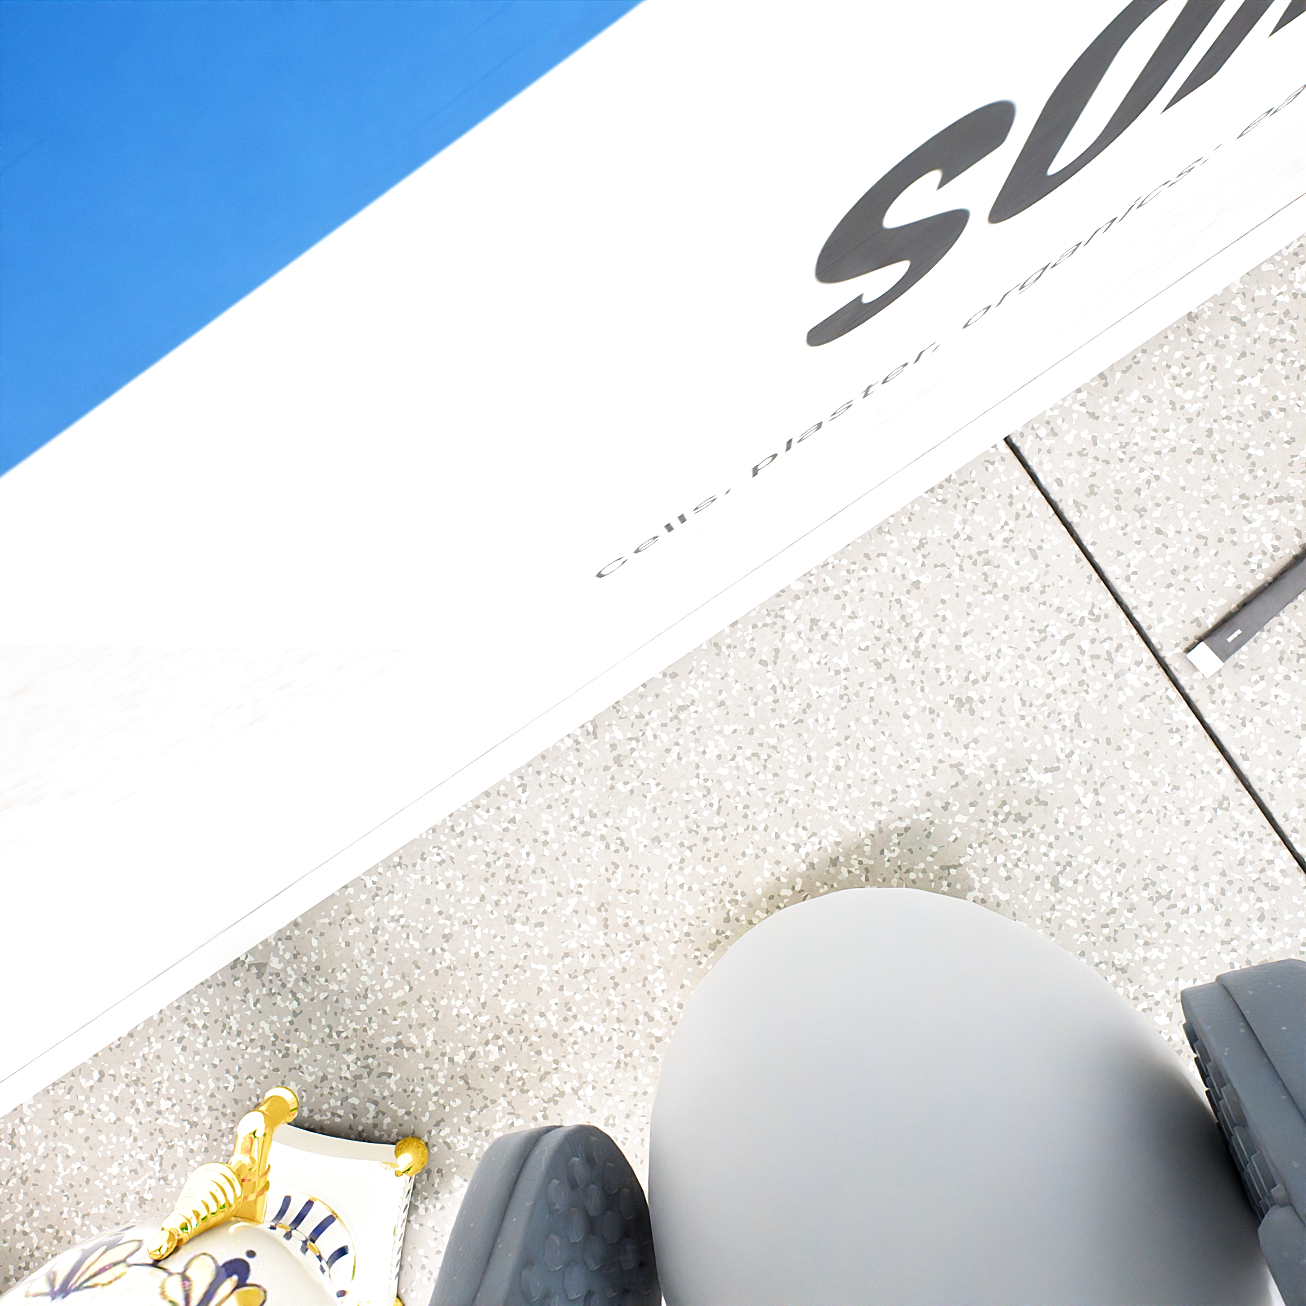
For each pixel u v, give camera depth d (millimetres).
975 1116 77
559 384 74
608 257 59
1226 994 77
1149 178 140
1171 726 359
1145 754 360
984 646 366
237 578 69
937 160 79
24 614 56
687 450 118
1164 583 360
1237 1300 76
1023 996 86
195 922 292
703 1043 93
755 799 374
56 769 90
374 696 149
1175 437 360
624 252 60
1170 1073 88
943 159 80
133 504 52
